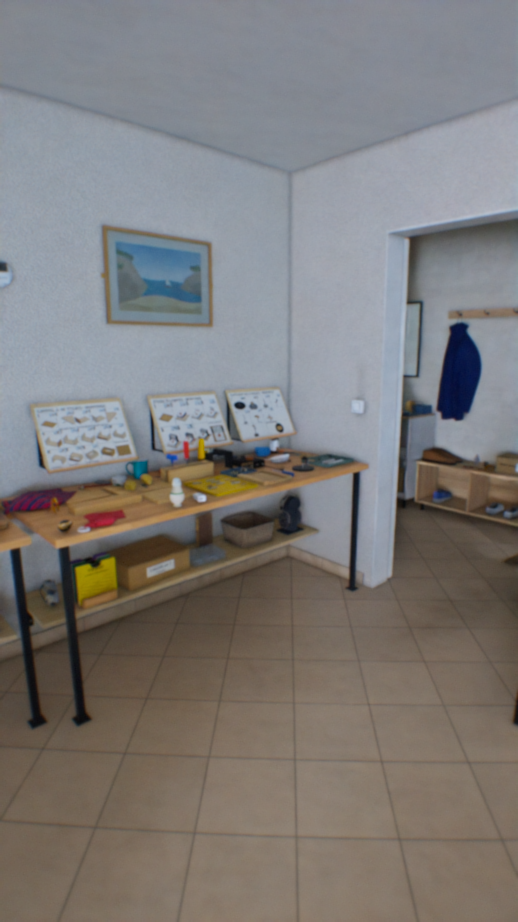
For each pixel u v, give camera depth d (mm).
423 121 2375
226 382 3038
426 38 1714
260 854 1442
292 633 2626
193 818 1561
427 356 4735
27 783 1682
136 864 1409
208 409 2897
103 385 2522
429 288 4617
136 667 2338
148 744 1869
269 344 3221
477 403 4449
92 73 1937
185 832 1512
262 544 3031
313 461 2974
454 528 4166
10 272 2146
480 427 4461
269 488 2434
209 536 3030
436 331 4631
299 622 2734
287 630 2655
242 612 2841
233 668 2334
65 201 2257
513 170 2187
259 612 2841
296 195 3109
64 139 2208
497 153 2224
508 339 4172
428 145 2451
